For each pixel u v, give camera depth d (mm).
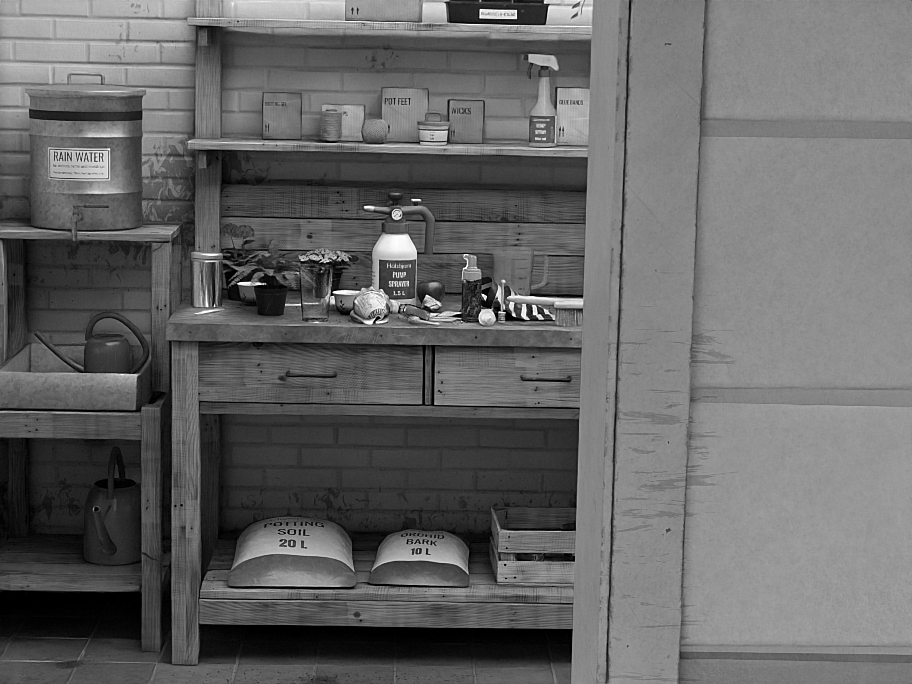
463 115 5814
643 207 1541
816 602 1601
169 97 5890
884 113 1545
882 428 1582
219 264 5566
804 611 1602
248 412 5345
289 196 5903
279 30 5870
